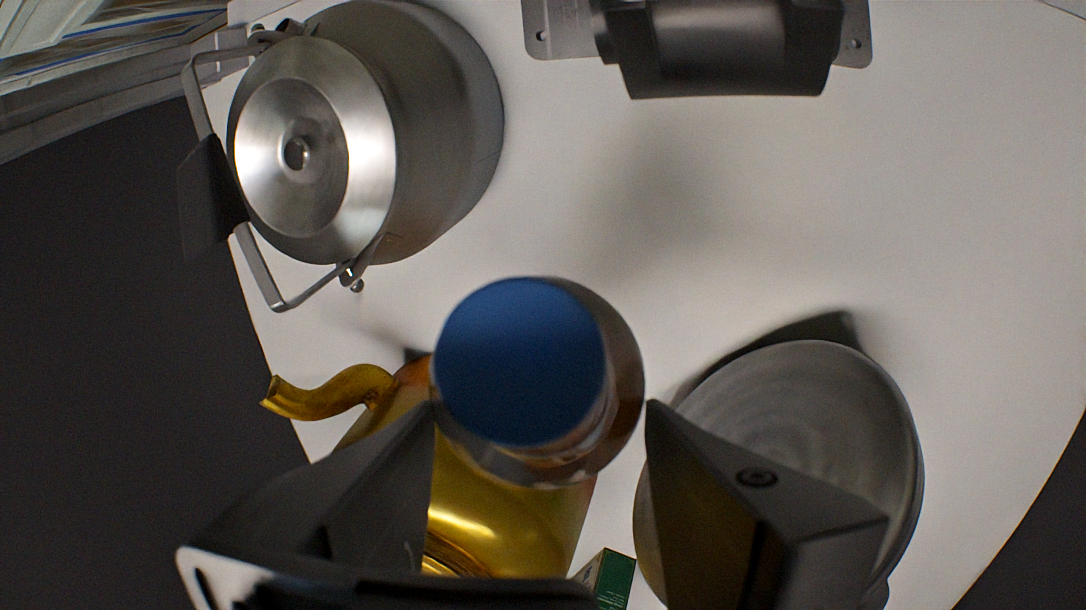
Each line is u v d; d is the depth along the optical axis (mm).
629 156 289
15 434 170
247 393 436
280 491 72
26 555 154
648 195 297
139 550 270
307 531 61
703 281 312
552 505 307
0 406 160
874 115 235
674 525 104
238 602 52
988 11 171
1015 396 273
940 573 379
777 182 271
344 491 76
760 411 273
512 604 52
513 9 263
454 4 269
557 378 81
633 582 476
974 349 272
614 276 326
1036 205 212
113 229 273
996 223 231
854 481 203
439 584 53
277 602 52
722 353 331
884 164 245
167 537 307
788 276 295
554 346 83
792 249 286
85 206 241
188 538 332
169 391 337
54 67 618
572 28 252
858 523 59
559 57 262
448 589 52
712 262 305
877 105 231
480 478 285
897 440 197
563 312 84
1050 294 230
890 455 195
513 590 53
